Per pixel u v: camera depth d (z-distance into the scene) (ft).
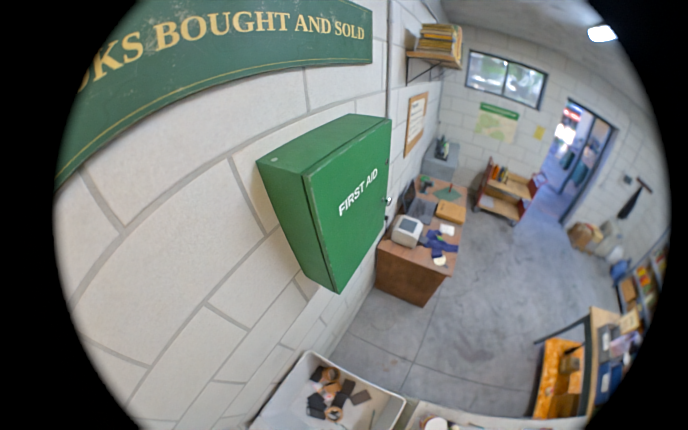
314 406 2.361
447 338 4.839
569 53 2.687
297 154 1.108
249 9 0.513
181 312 0.783
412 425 1.566
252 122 0.968
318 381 2.691
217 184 0.906
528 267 6.335
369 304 5.884
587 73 2.865
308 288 2.305
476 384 3.567
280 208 1.309
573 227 6.972
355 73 1.661
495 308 5.322
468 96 7.118
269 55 0.788
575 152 11.524
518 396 2.832
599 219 5.670
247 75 0.746
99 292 0.274
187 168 0.703
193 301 0.873
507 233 7.864
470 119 7.778
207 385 0.951
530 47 4.012
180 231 0.748
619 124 2.764
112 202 0.359
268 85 0.945
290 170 0.965
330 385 2.594
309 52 1.014
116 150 0.328
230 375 1.240
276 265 1.618
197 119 0.658
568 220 7.309
